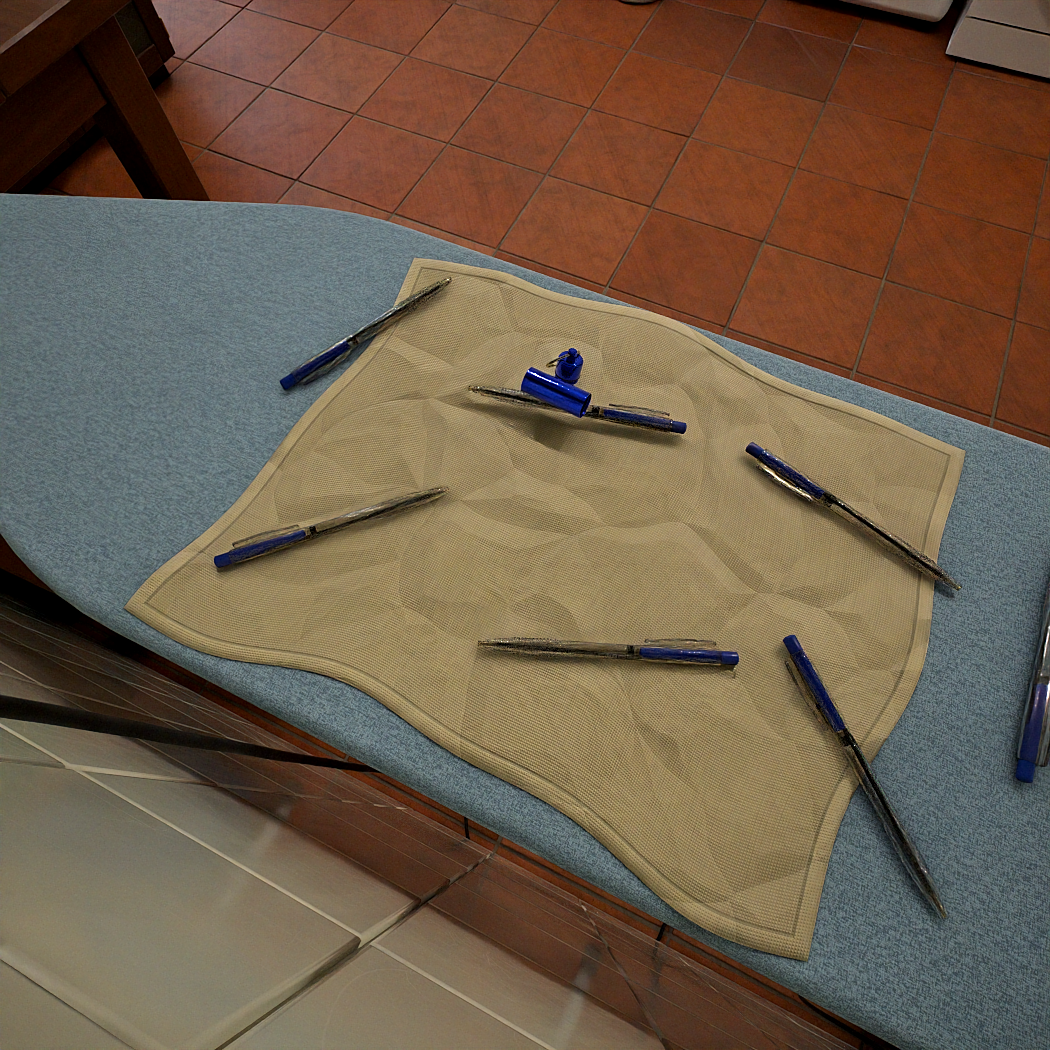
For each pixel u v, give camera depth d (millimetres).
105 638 1259
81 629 1267
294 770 757
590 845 329
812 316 1572
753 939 311
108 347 466
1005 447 423
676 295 1605
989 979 304
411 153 1835
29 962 134
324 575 391
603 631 375
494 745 349
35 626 879
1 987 122
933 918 315
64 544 402
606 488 413
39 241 510
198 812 328
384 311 477
